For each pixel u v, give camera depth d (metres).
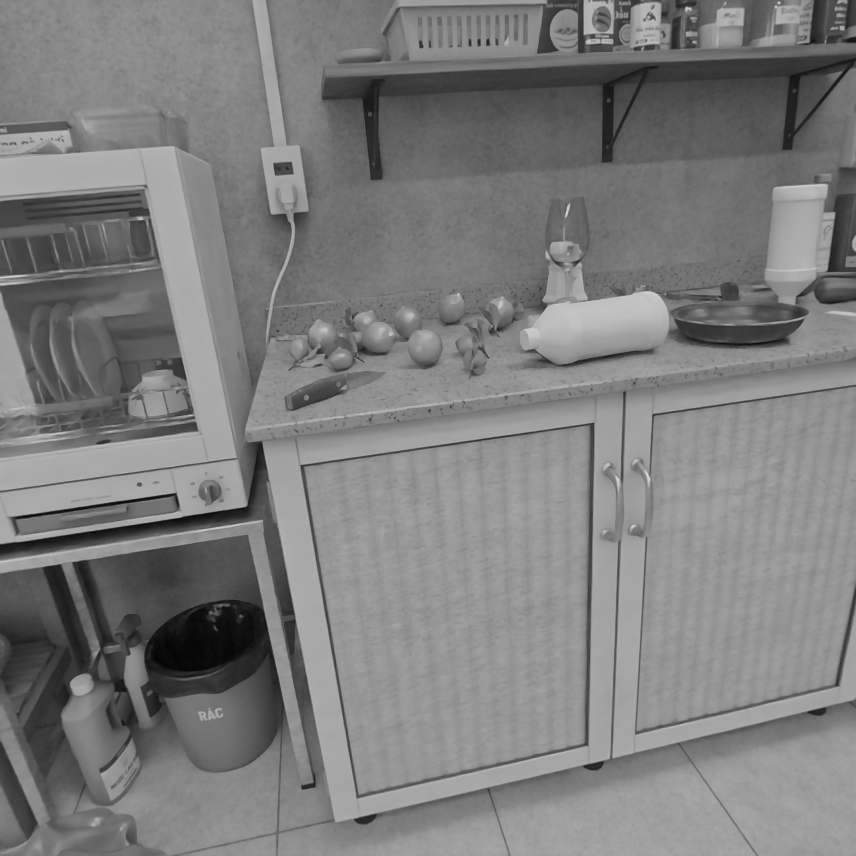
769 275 1.171
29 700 1.253
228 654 1.370
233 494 1.003
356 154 1.230
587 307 0.885
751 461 0.962
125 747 1.230
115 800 1.208
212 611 1.351
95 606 1.448
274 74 1.145
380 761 1.020
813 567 1.060
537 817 1.120
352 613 0.912
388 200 1.271
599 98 1.282
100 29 1.082
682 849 1.044
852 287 1.161
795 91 1.347
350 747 0.994
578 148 1.308
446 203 1.295
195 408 0.947
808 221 1.104
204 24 1.110
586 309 0.882
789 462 0.973
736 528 0.997
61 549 0.960
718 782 1.155
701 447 0.933
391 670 0.965
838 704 1.301
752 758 1.197
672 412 0.898
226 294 1.112
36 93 1.096
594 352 0.896
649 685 1.080
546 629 0.992
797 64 1.200
